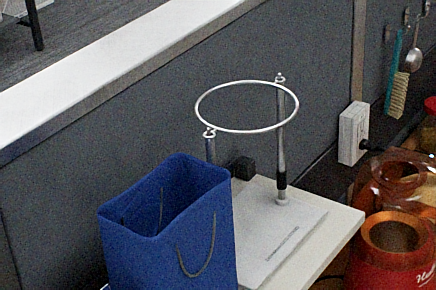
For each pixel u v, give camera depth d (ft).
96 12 16.091
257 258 3.369
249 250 3.418
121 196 2.797
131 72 3.098
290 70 4.271
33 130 2.730
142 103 3.231
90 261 3.236
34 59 14.277
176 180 3.069
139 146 3.298
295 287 3.239
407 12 5.472
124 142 3.203
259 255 3.385
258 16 3.822
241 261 3.358
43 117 2.780
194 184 3.052
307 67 4.438
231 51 3.703
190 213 2.714
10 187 2.728
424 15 5.394
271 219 3.599
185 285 2.835
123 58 3.167
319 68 4.576
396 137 6.116
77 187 3.032
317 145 4.867
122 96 3.108
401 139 6.235
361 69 5.097
